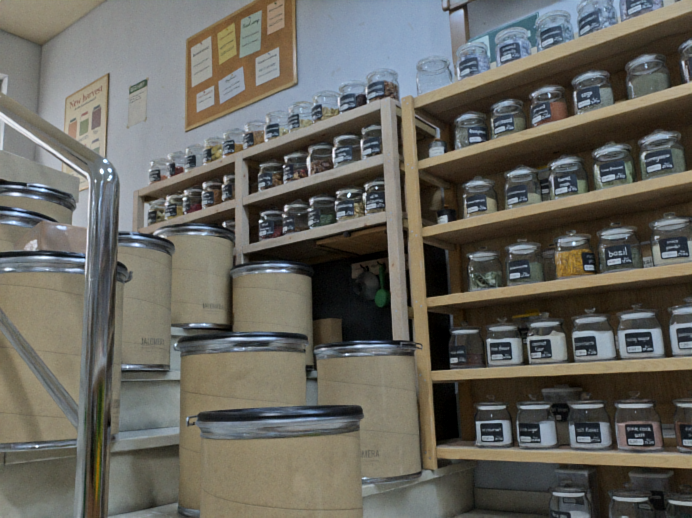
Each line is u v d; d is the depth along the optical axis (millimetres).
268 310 2414
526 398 2279
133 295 1913
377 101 2457
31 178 2057
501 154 2269
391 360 1949
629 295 2111
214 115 3667
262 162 3020
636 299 2096
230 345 1504
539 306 2296
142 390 1970
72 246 1444
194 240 2533
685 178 1780
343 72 3096
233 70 3616
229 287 2609
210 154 3093
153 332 1940
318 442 1159
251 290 2443
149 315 1937
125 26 4448
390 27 2951
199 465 1473
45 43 5205
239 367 1496
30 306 1353
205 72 3777
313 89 3208
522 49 2216
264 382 1505
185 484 1497
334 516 1151
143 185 4037
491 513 2258
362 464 1871
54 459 1434
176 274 2505
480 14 2657
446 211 2336
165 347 1989
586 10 2372
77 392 1364
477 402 2393
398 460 1892
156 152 3998
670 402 1992
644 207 2075
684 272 1749
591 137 2143
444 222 2330
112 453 1548
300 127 2747
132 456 1590
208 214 3003
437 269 2533
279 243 2682
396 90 2530
